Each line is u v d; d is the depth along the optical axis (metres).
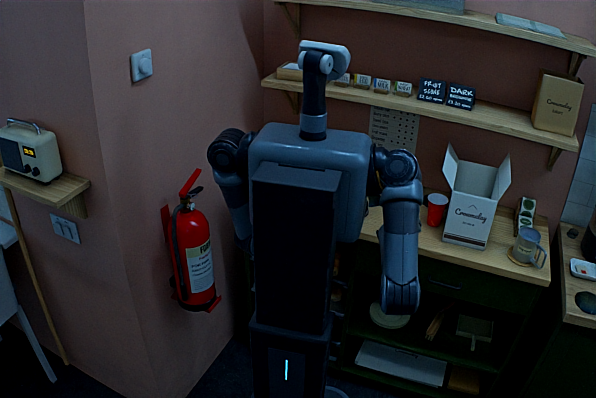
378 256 1.727
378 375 2.108
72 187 1.311
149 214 1.556
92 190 1.375
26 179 1.352
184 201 1.545
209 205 1.919
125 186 1.408
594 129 1.533
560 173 1.689
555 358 1.446
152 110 1.441
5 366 2.107
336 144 1.107
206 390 2.124
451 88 1.616
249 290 2.144
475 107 1.627
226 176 1.241
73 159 1.350
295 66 1.826
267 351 1.258
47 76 1.236
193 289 1.669
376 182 1.123
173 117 1.554
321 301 1.134
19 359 2.164
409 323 2.036
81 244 1.551
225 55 1.752
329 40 1.873
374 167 1.118
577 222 1.732
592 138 1.553
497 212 1.822
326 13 1.821
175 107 1.550
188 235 1.552
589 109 1.518
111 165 1.326
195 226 1.559
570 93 1.372
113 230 1.420
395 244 1.072
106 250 1.492
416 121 1.873
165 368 1.859
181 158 1.657
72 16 1.089
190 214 1.575
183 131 1.628
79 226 1.503
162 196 1.604
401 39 1.743
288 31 1.929
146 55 1.319
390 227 1.086
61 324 1.984
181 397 2.042
